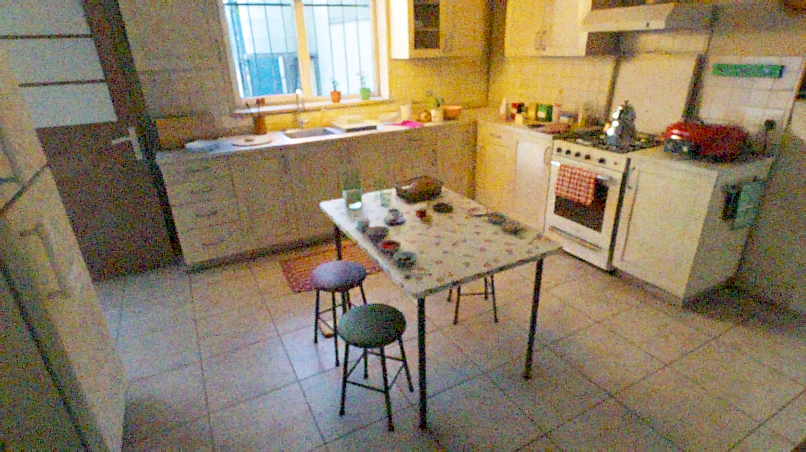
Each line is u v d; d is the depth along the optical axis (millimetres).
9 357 1331
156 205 3162
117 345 2462
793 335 2380
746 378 2095
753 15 2431
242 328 2579
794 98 2283
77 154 2833
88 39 2673
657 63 2930
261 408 2004
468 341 2409
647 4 2751
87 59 2704
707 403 1959
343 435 1854
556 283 2954
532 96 4029
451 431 1857
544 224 3465
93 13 2629
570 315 2609
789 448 1737
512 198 3731
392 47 3865
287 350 2381
